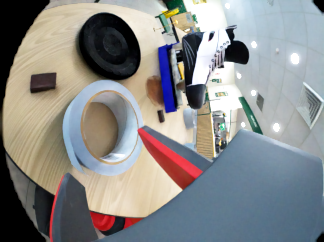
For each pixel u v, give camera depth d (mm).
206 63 257
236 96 4763
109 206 98
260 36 1551
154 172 236
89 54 79
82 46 65
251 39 2071
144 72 240
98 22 76
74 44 60
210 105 4898
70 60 64
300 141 1052
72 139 53
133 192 155
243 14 1639
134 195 155
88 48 78
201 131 3922
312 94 640
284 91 1457
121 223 164
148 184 204
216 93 5442
